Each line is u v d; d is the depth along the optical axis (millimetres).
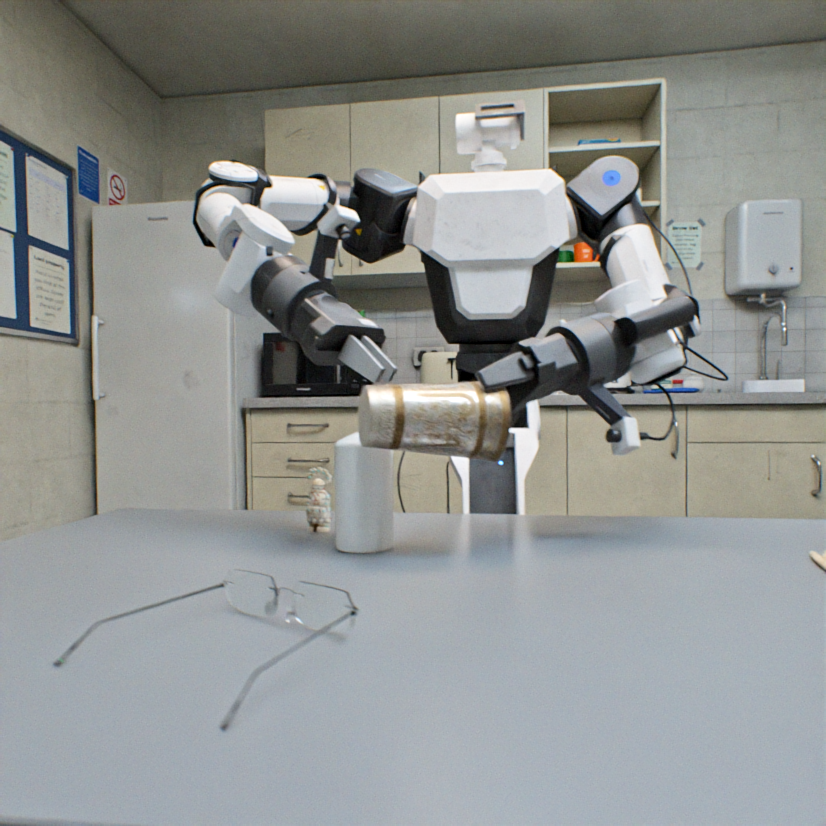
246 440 2566
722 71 2753
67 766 280
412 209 1094
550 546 706
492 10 2444
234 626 456
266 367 2614
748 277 2580
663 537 748
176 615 481
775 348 2746
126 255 2443
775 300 2653
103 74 2646
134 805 252
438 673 373
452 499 2385
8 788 266
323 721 317
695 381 2471
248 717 322
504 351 1107
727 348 2773
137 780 269
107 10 2433
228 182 928
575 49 2717
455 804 250
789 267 2558
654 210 2573
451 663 387
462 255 1032
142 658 399
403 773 271
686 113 2778
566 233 1039
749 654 398
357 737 301
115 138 2726
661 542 721
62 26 2397
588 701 336
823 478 2203
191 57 2752
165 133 3117
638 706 330
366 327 711
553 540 737
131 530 819
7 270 2087
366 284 2880
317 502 794
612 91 2539
